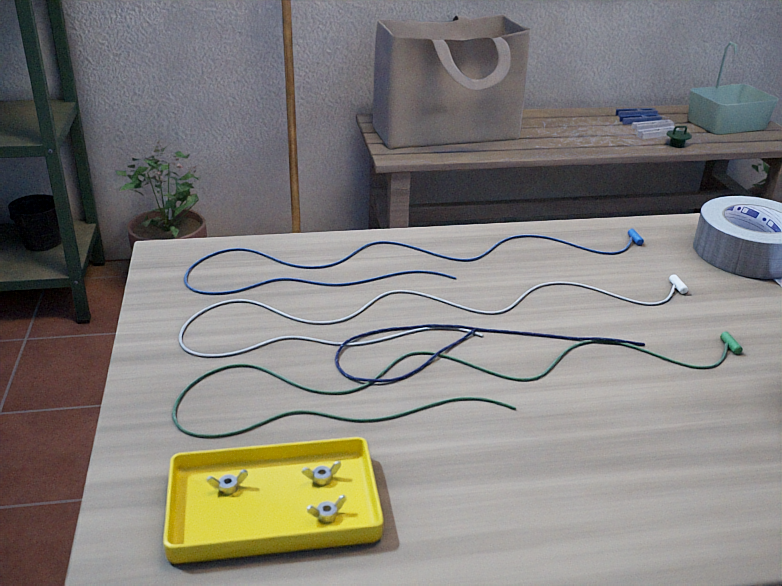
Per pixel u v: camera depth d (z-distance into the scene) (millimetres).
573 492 677
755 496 679
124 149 2332
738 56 2501
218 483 656
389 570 604
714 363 835
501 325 887
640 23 2395
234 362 815
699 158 2171
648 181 2673
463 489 676
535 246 1044
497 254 1023
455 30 2198
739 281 984
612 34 2398
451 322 889
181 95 2281
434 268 988
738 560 621
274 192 2475
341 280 958
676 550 628
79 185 2329
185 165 2385
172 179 2401
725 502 673
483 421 750
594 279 977
